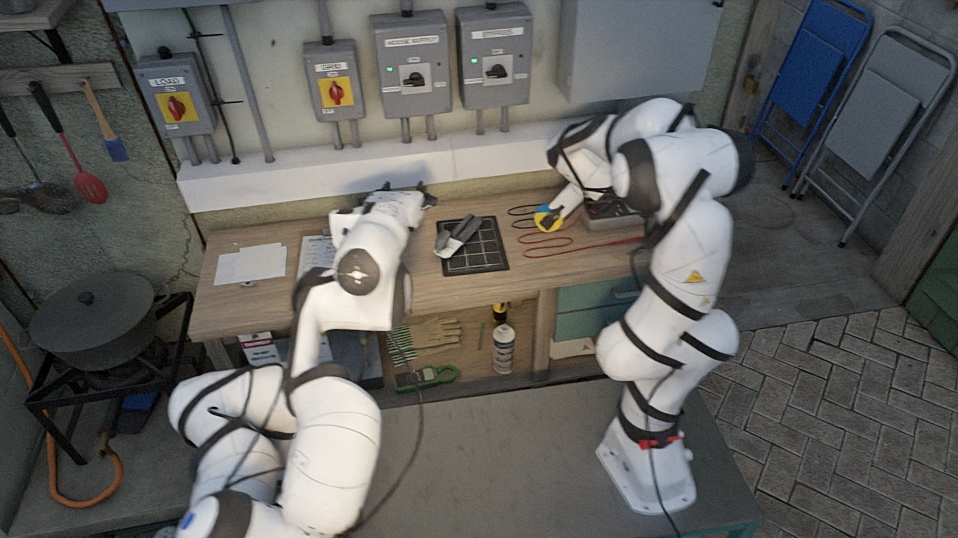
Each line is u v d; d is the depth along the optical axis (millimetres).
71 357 1519
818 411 2295
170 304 1777
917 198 2516
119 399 1633
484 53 1452
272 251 1679
